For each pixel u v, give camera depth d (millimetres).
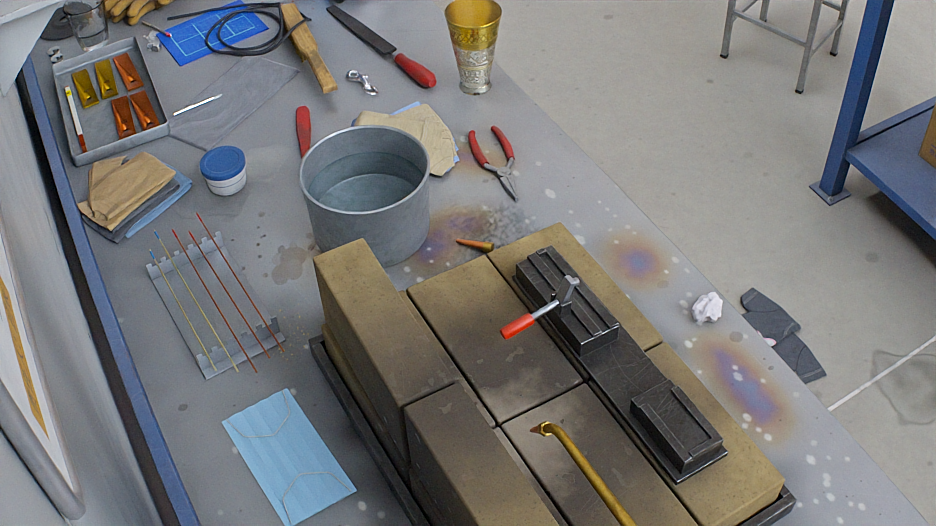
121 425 1102
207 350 1253
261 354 1251
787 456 1126
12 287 548
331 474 1126
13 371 431
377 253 1320
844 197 2638
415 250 1361
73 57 1689
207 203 1446
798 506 1079
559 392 1124
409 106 1583
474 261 1262
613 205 1422
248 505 1100
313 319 1290
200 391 1212
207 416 1186
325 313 1175
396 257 1340
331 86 1572
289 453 1146
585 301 1168
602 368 1133
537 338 1175
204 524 1082
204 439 1163
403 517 1089
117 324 1213
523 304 1212
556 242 1281
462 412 970
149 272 1327
